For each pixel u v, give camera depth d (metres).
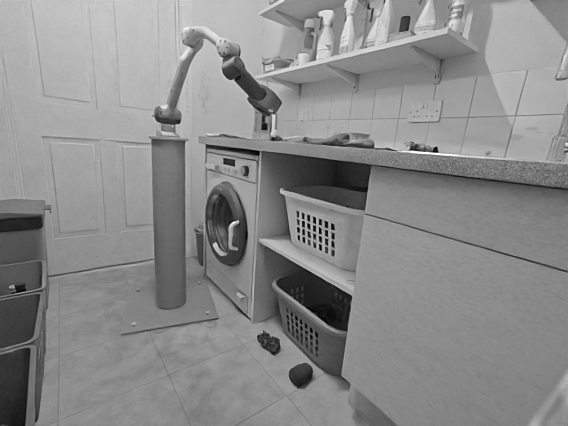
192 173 2.111
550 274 0.538
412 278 0.755
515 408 0.600
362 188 1.480
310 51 1.618
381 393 0.863
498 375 0.618
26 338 1.077
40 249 1.372
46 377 1.078
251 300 1.483
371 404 0.979
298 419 0.986
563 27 0.920
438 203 0.687
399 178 0.763
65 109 1.645
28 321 1.071
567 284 0.521
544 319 0.550
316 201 1.099
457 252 0.662
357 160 0.817
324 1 1.535
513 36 1.015
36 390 0.894
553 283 0.536
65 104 1.647
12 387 0.811
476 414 0.659
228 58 1.095
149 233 2.077
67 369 1.118
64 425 0.913
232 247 1.431
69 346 1.233
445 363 0.704
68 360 1.160
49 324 1.360
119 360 1.178
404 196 0.755
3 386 0.799
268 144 1.159
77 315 1.438
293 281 1.518
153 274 1.919
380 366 0.858
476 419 0.660
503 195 0.584
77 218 1.797
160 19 1.824
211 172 1.738
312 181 1.510
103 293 1.648
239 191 1.479
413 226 0.742
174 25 1.878
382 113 1.434
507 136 1.042
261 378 1.145
